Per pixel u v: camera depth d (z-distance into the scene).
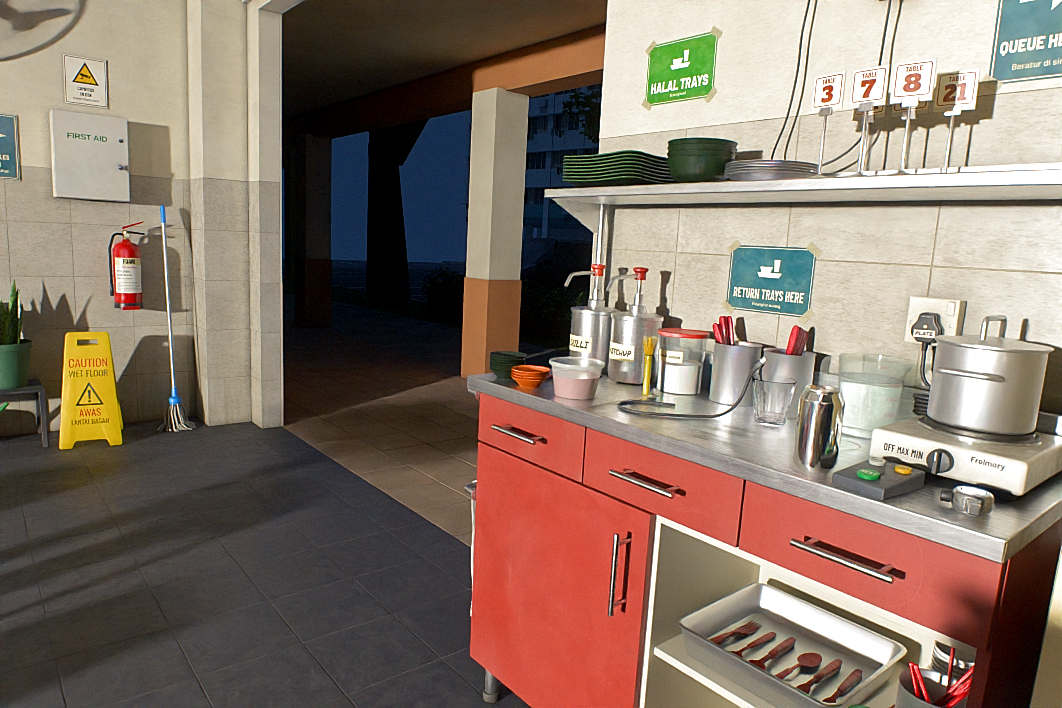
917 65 1.091
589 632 1.449
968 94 1.126
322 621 2.162
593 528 1.419
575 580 1.473
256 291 4.178
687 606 1.409
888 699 1.222
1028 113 1.136
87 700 1.732
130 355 4.177
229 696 1.783
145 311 4.192
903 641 1.335
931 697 1.096
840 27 1.369
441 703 1.805
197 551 2.586
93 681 1.807
